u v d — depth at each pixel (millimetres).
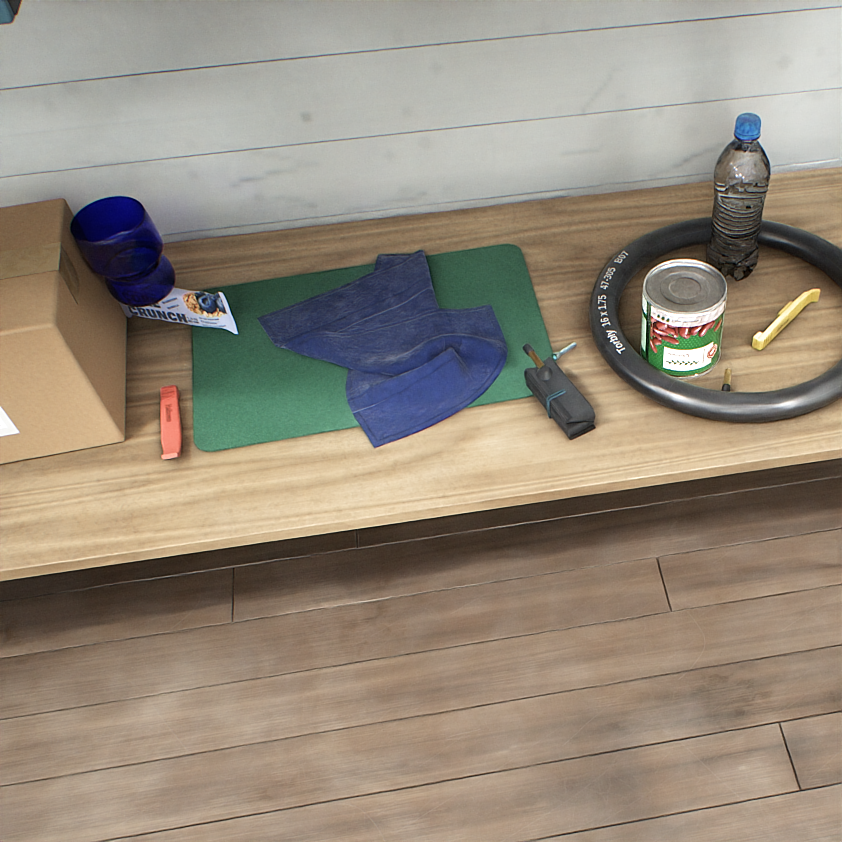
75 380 1009
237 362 1160
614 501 1332
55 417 1040
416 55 1187
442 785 1101
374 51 1174
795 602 1241
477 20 1167
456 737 1134
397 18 1148
